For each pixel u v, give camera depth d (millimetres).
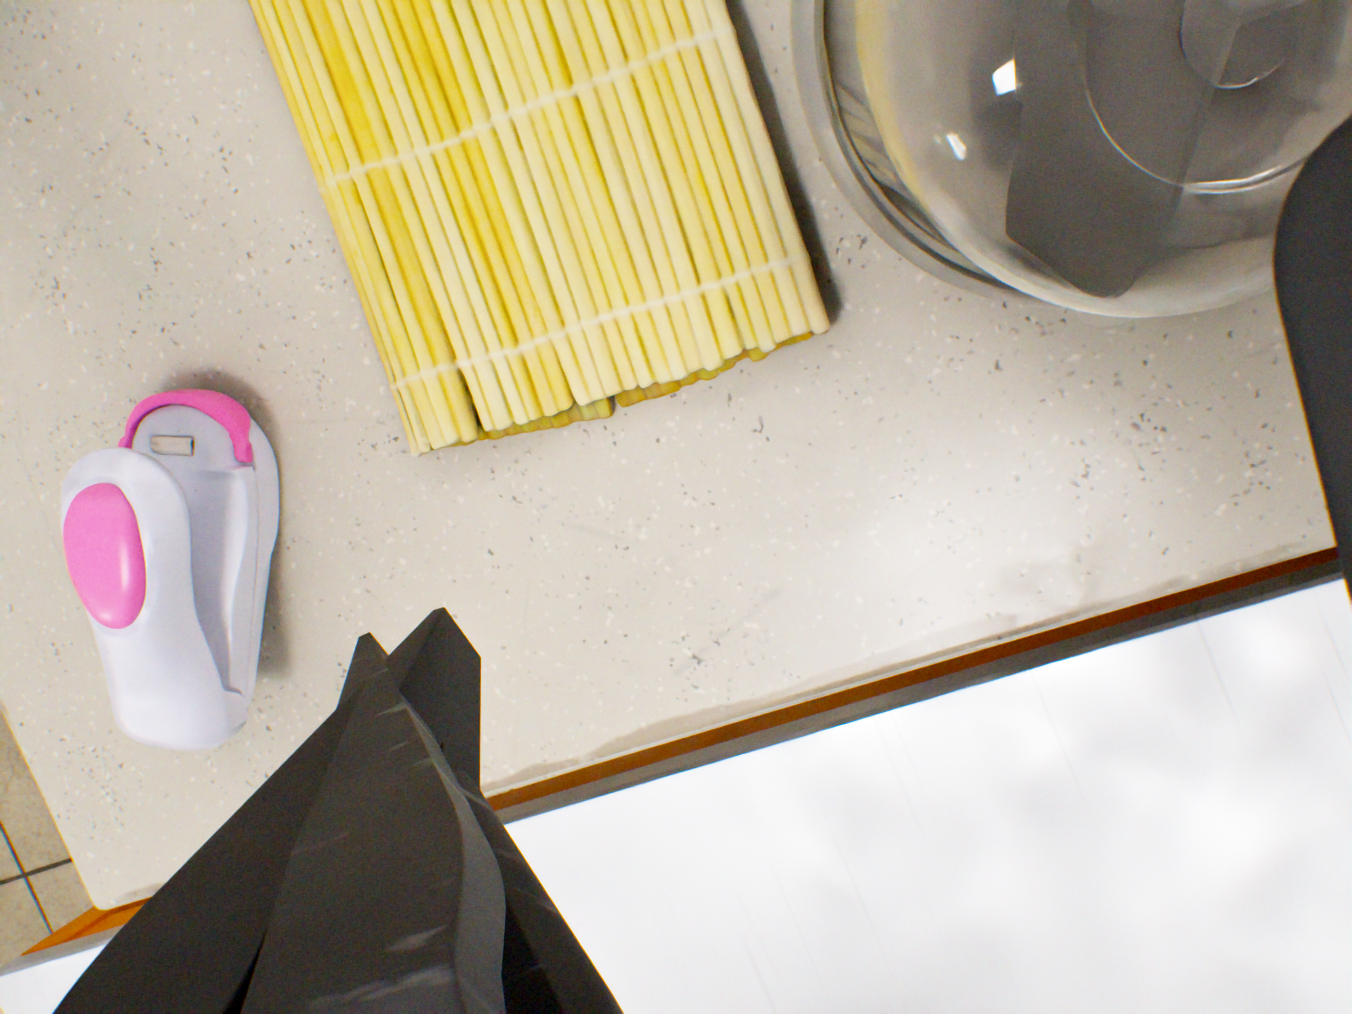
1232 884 416
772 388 365
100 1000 132
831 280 353
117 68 410
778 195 343
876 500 362
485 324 380
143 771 470
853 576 369
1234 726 406
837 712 457
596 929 497
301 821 149
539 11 354
